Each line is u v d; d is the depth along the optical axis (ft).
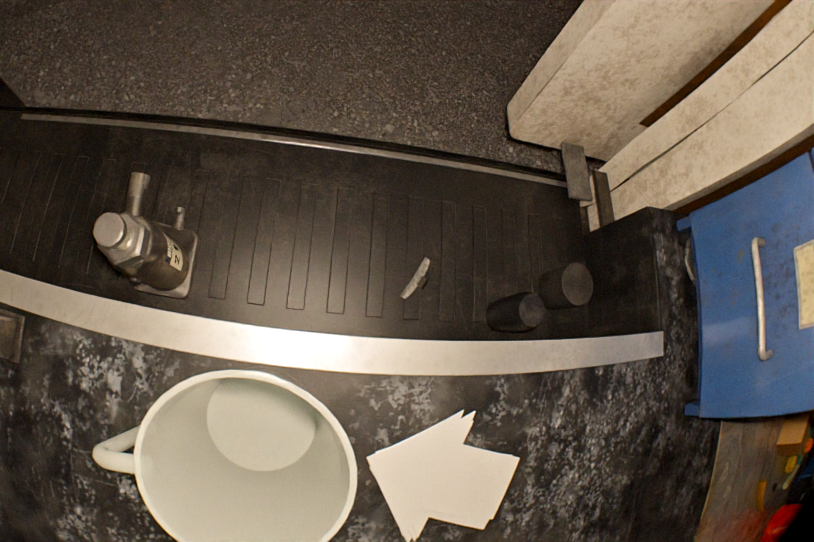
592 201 1.884
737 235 0.939
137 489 0.786
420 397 0.996
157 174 1.628
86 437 0.814
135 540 0.716
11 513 0.631
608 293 1.538
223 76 3.397
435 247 1.681
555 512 0.879
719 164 1.027
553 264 1.730
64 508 0.703
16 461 0.720
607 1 1.081
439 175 1.809
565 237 1.792
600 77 1.429
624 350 1.105
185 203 1.601
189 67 3.394
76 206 1.519
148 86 3.274
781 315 0.650
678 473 0.931
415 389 1.003
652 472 0.937
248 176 1.682
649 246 1.316
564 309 1.647
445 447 0.937
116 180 1.590
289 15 3.769
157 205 1.572
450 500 0.876
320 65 3.576
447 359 1.037
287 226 1.628
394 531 0.837
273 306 1.505
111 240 0.928
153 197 1.589
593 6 1.170
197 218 1.578
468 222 1.745
